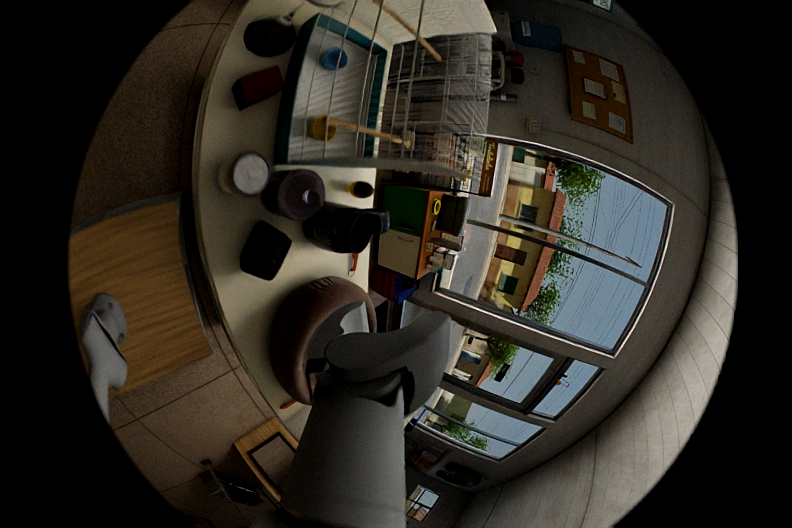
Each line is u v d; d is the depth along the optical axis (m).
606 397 1.229
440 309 2.233
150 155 0.297
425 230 1.573
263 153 0.295
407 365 0.137
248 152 0.196
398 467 0.073
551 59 0.847
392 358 0.127
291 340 0.377
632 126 0.650
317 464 0.059
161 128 0.290
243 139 0.249
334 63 0.304
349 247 0.381
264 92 0.206
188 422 0.545
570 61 0.743
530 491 1.454
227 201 0.268
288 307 0.408
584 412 1.411
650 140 0.572
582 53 0.610
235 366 0.950
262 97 0.219
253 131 0.258
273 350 0.387
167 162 0.397
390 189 1.630
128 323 0.114
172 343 0.214
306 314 0.399
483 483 2.790
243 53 0.151
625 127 0.709
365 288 0.718
